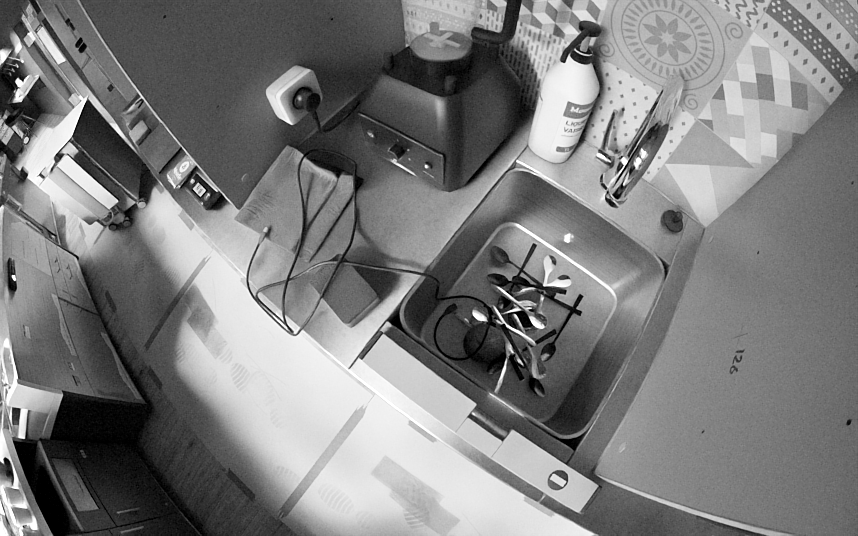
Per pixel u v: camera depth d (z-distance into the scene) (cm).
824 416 12.9
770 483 14.9
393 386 48.5
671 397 39.1
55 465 63.4
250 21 36.6
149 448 136.7
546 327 71.3
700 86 37.7
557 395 67.0
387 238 58.0
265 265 56.8
